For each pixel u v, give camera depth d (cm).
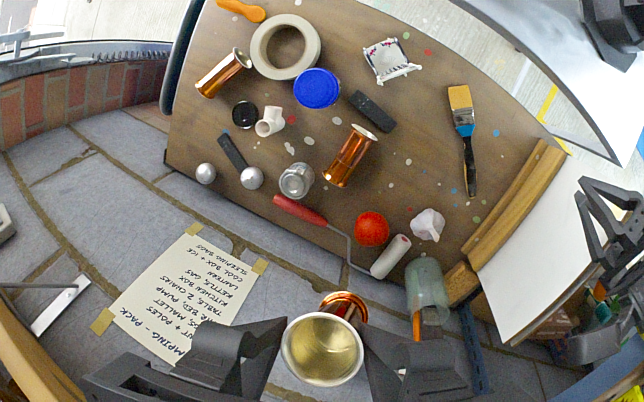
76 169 33.7
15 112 21.1
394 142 38.5
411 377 7.1
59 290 18.2
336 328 17.2
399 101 35.3
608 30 13.3
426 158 38.6
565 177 26.2
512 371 41.8
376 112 36.1
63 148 34.8
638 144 70.1
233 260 38.9
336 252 51.0
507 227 35.6
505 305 29.6
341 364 13.7
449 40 91.9
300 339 14.8
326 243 50.4
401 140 38.1
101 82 46.4
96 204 31.7
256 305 34.4
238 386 7.4
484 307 51.2
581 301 44.5
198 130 43.9
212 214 45.3
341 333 17.0
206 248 38.0
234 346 7.6
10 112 19.5
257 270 39.5
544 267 25.3
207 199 48.0
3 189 17.9
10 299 11.4
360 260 50.8
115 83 52.1
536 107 94.1
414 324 37.6
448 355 7.6
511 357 46.2
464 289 46.1
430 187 40.8
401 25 29.3
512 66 88.5
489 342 48.4
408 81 33.5
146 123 60.4
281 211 48.9
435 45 29.7
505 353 46.8
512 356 46.7
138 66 57.5
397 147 38.8
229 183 48.2
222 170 47.1
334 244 50.1
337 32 31.7
